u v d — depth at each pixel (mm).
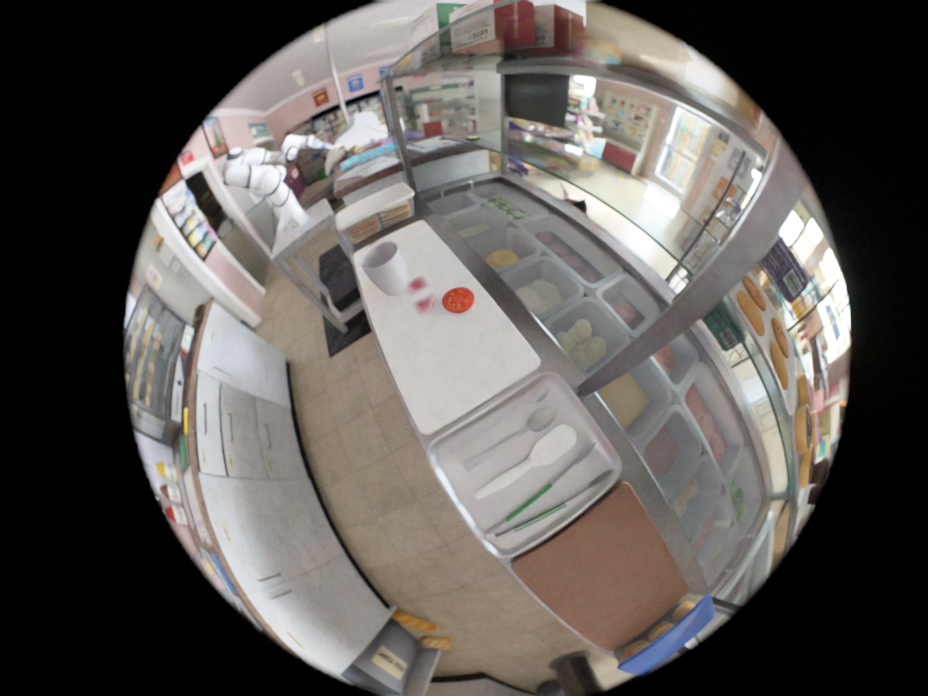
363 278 475
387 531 846
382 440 1081
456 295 426
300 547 454
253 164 363
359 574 652
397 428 1112
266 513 418
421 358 377
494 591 683
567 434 318
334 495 914
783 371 105
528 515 270
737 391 319
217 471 282
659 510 244
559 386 357
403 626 491
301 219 726
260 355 921
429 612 586
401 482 981
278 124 1507
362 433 1095
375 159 661
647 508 251
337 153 759
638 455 297
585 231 566
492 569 757
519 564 224
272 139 1740
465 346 385
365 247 533
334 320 1223
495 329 398
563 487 287
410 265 482
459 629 518
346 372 1262
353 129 838
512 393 345
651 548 202
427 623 514
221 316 605
